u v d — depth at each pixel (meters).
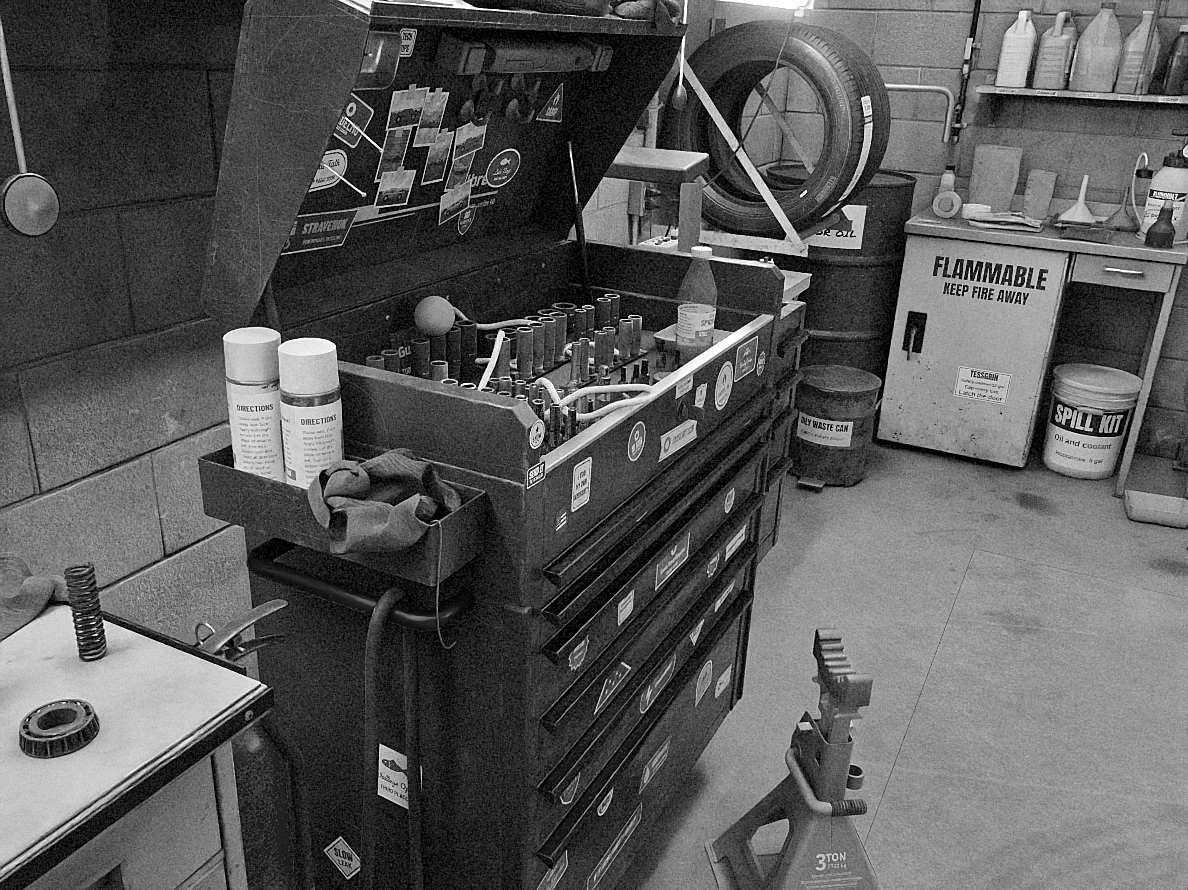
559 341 1.716
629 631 1.493
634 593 1.504
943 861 2.024
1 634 0.958
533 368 1.665
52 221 0.948
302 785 1.158
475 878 1.374
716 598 1.814
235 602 1.971
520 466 1.116
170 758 0.819
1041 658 2.715
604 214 3.035
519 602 1.179
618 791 1.625
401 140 1.487
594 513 1.310
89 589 0.903
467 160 1.671
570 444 1.231
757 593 2.972
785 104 4.340
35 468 1.533
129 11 1.514
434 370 1.463
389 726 1.356
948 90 3.670
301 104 1.138
